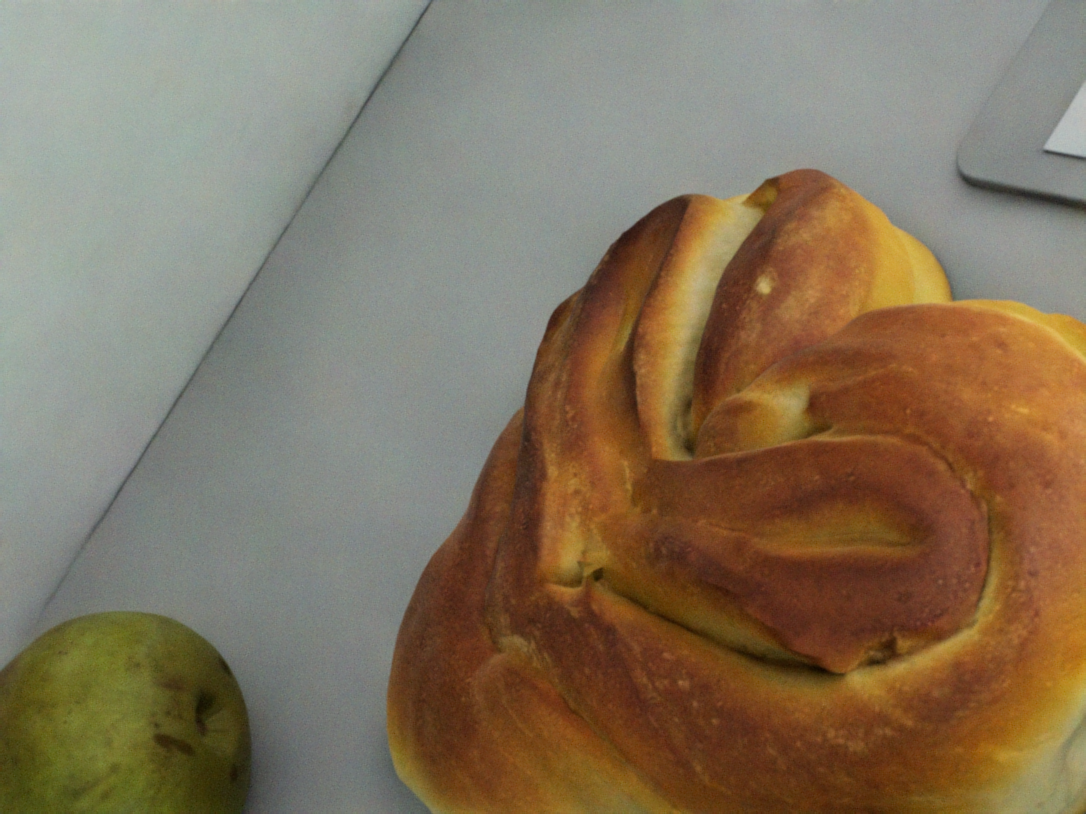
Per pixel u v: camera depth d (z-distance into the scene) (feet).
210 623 1.624
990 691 1.059
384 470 1.606
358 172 1.835
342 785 1.455
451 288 1.679
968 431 1.113
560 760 1.196
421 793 1.293
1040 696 1.061
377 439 1.630
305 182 1.867
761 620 1.122
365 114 1.877
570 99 1.724
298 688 1.531
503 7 1.847
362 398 1.667
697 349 1.306
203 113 1.788
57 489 1.751
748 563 1.139
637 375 1.286
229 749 1.422
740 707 1.125
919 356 1.150
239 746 1.431
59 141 1.703
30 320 1.711
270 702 1.539
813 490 1.139
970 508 1.095
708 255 1.337
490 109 1.778
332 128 1.878
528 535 1.250
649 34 1.712
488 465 1.342
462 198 1.734
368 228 1.783
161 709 1.386
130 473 1.795
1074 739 1.104
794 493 1.144
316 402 1.697
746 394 1.211
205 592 1.647
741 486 1.167
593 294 1.380
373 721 1.471
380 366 1.676
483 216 1.706
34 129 1.687
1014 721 1.063
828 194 1.295
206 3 1.773
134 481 1.775
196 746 1.394
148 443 1.802
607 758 1.176
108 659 1.397
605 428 1.288
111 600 1.707
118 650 1.403
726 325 1.253
